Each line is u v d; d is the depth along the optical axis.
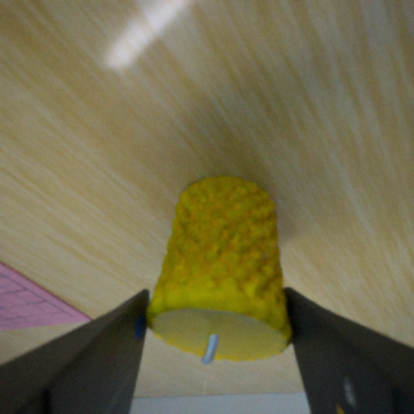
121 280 0.237
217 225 0.120
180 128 0.127
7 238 0.209
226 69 0.107
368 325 0.247
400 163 0.128
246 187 0.136
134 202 0.166
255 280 0.102
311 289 0.214
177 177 0.148
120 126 0.130
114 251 0.206
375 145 0.123
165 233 0.184
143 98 0.119
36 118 0.131
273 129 0.123
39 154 0.147
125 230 0.186
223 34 0.099
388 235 0.163
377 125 0.116
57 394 0.056
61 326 0.337
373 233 0.163
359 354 0.065
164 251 0.199
